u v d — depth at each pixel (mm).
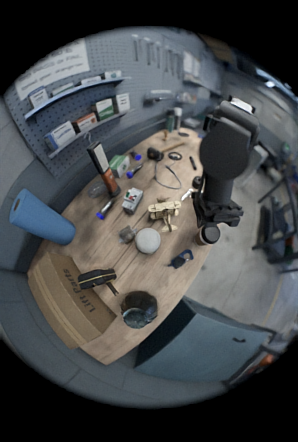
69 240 383
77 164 415
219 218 157
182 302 472
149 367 166
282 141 830
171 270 350
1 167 97
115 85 223
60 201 419
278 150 1114
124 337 240
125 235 376
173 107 624
